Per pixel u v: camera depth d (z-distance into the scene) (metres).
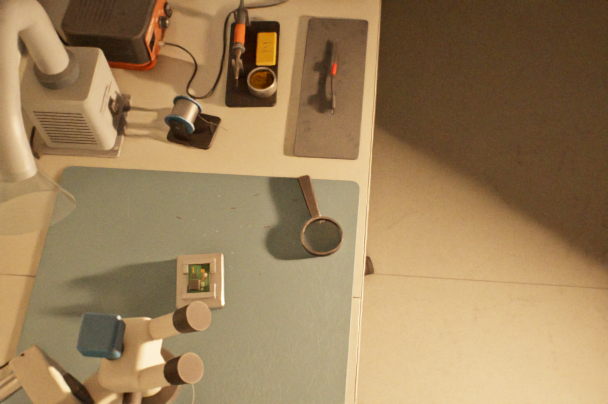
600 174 2.159
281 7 1.501
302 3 1.502
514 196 2.143
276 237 1.282
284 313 1.223
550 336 1.964
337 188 1.317
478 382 1.922
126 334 0.976
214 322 1.223
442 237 2.100
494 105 2.278
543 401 1.893
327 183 1.322
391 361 1.957
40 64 1.216
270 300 1.234
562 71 2.318
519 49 2.362
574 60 2.334
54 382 0.912
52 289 1.262
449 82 2.322
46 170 1.365
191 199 1.322
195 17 1.501
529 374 1.924
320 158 1.347
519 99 2.282
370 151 1.349
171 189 1.333
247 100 1.399
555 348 1.950
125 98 1.418
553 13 2.416
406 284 2.046
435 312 2.008
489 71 2.332
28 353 0.930
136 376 0.948
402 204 2.150
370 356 1.965
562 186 2.149
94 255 1.285
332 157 1.342
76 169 1.360
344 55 1.437
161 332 0.960
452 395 1.911
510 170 2.180
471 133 2.240
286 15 1.491
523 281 2.032
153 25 1.406
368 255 2.088
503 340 1.966
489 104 2.280
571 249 2.065
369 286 2.049
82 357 1.208
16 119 0.983
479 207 2.134
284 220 1.295
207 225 1.299
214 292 1.218
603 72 2.309
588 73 2.310
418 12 2.445
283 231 1.286
